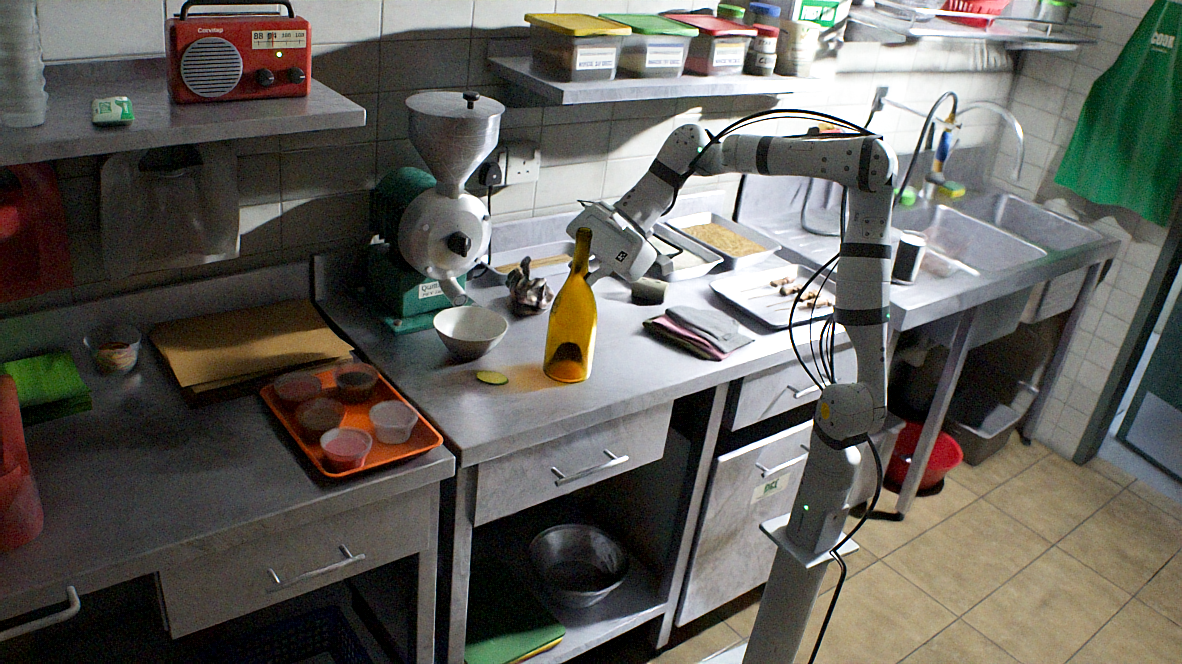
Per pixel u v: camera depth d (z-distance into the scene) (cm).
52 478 130.4
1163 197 286.5
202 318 170.4
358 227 187.7
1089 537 299.1
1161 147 283.7
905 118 292.6
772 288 222.2
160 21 144.4
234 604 135.5
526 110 200.1
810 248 252.3
